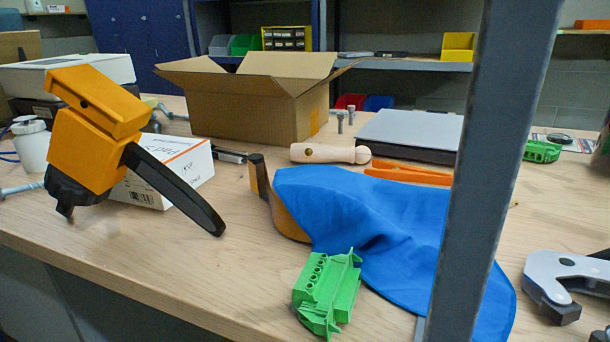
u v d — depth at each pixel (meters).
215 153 0.614
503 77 0.145
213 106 0.692
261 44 2.257
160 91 2.503
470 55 1.653
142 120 0.370
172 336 1.102
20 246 0.423
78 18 3.034
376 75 2.251
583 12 1.697
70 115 0.347
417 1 1.977
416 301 0.301
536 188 0.485
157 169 0.373
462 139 0.165
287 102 0.618
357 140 0.607
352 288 0.292
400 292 0.311
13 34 0.877
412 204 0.389
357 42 2.213
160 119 0.875
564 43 1.778
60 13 2.771
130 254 0.375
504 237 0.384
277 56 0.851
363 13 2.125
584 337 0.264
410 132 0.612
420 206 0.386
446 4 1.924
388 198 0.395
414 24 2.033
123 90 0.368
